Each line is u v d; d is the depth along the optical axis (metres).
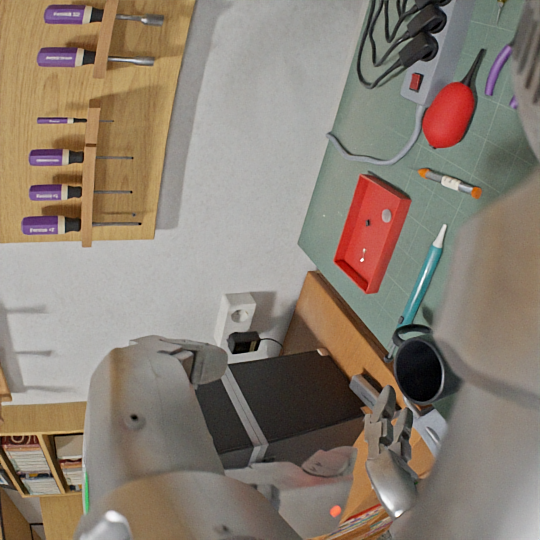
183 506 0.068
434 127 0.445
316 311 0.873
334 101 0.709
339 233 0.713
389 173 0.594
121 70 0.500
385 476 0.354
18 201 0.532
